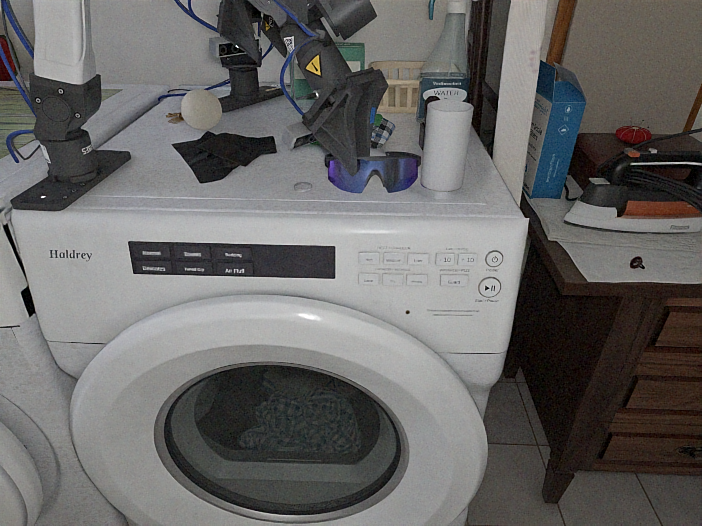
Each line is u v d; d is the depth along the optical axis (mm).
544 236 1025
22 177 717
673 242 993
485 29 926
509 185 893
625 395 1082
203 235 627
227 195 684
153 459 818
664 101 1288
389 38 1256
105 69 1323
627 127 1192
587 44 1218
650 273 905
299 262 635
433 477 792
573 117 1064
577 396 1105
